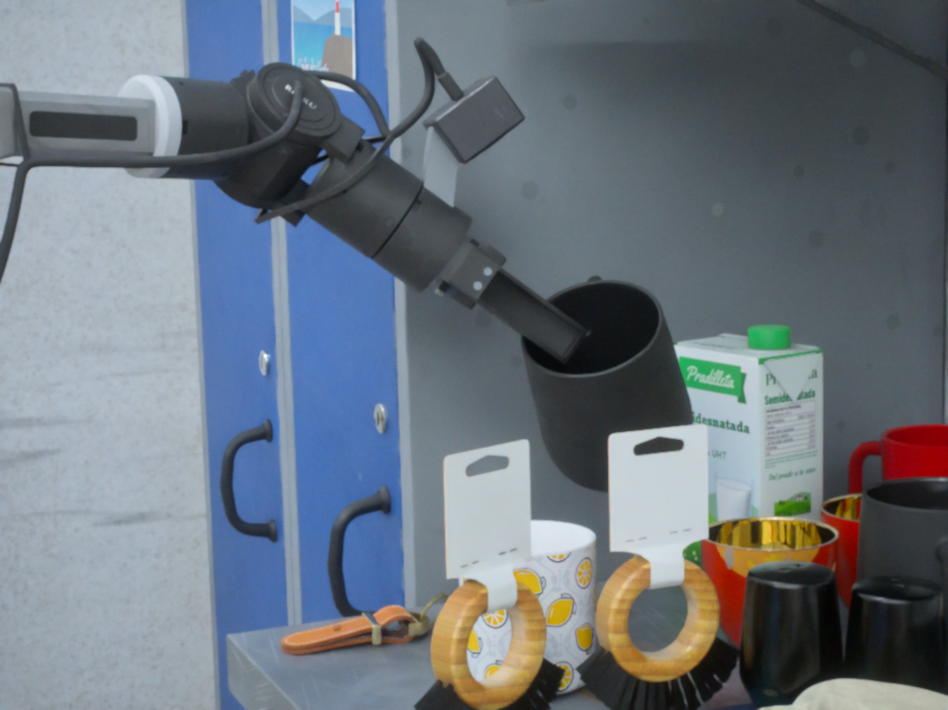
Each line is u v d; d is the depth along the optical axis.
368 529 1.369
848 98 1.373
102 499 1.850
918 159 1.404
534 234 1.288
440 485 1.285
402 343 1.267
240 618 1.749
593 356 1.175
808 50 1.354
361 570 1.393
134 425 1.852
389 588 1.336
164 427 1.865
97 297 1.821
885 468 1.270
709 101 1.328
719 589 1.104
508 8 1.258
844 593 1.170
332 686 1.073
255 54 1.543
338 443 1.420
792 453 1.208
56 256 1.800
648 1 1.299
